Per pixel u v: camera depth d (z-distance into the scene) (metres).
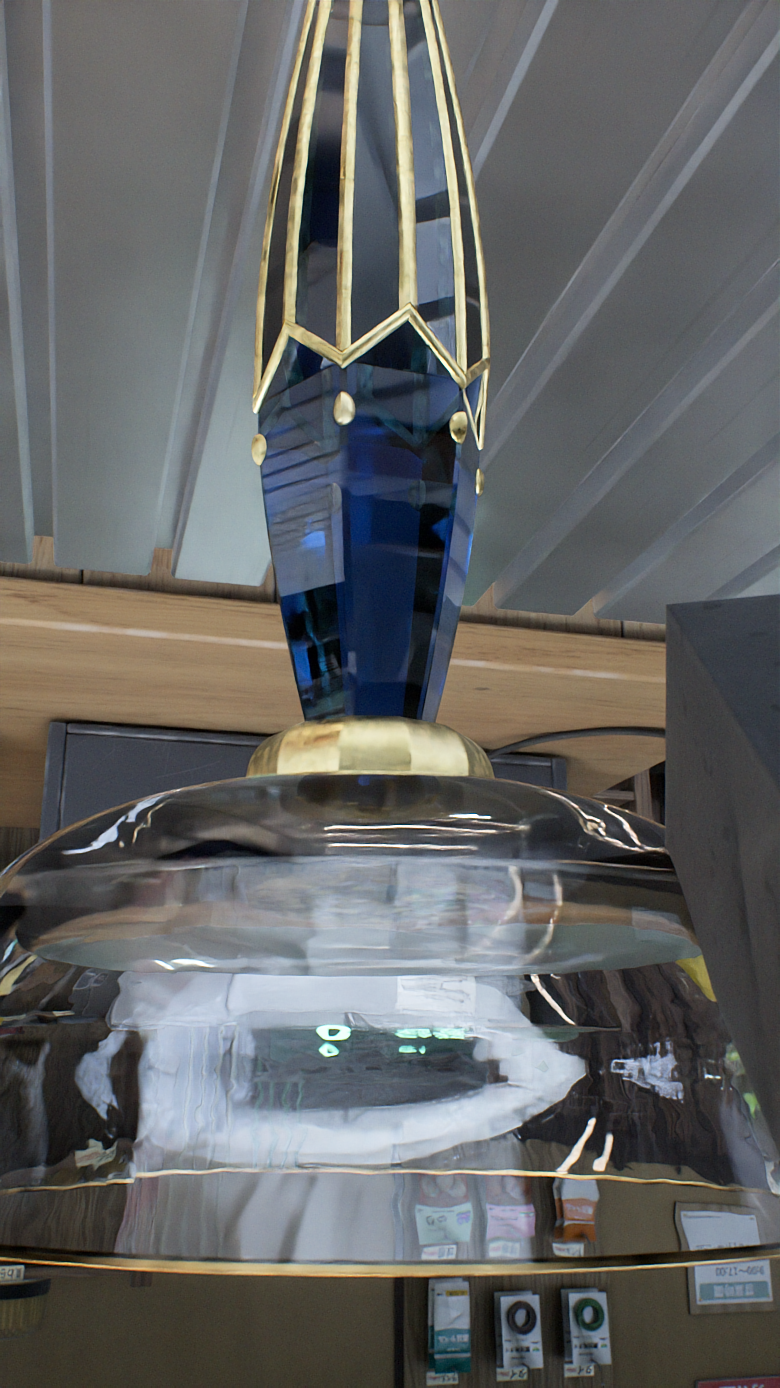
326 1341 2.762
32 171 0.274
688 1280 3.005
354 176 0.138
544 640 0.794
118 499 0.406
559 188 0.262
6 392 0.342
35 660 0.771
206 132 0.247
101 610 0.723
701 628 0.086
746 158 0.253
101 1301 2.669
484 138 0.250
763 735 0.073
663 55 0.227
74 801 0.877
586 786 1.106
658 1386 2.921
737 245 0.280
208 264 0.306
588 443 0.368
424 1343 2.800
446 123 0.145
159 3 0.217
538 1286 2.902
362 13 0.149
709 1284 3.015
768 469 0.385
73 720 0.904
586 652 0.799
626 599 0.489
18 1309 2.365
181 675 0.799
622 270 0.289
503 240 0.278
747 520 0.419
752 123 0.244
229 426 0.359
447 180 0.142
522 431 0.361
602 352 0.321
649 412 0.368
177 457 0.402
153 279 0.293
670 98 0.237
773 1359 3.011
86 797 0.880
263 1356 2.721
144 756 0.899
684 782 0.091
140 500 0.406
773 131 0.246
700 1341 2.977
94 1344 2.642
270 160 0.254
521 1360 2.769
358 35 0.147
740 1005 0.082
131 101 0.239
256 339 0.141
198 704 0.863
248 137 0.264
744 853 0.076
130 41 0.225
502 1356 2.804
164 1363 2.666
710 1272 3.024
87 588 0.725
